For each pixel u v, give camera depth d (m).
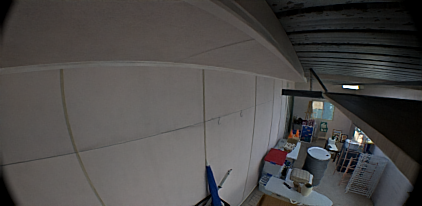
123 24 0.186
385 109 0.253
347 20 0.214
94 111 0.429
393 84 0.450
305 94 1.460
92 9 0.109
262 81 1.758
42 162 0.214
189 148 0.882
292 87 4.402
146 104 0.633
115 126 0.511
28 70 0.173
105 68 0.452
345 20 0.220
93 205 0.366
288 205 1.075
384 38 0.177
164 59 0.594
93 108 0.425
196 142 0.927
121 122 0.535
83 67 0.371
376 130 0.128
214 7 0.144
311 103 4.215
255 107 1.629
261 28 0.237
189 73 0.824
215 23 0.237
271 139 2.566
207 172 1.000
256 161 2.021
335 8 0.198
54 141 0.274
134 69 0.563
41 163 0.209
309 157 2.083
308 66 1.263
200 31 0.280
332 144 2.749
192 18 0.211
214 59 0.661
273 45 0.307
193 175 0.932
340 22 0.243
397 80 0.588
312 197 1.064
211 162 1.084
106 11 0.128
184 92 0.811
